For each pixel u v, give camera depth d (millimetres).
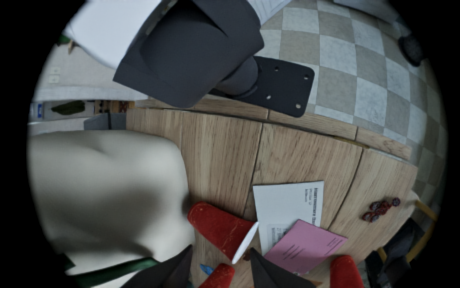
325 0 462
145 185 172
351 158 133
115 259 81
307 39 654
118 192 121
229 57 58
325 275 164
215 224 172
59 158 53
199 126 213
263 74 150
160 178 194
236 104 214
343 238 143
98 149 127
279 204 179
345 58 579
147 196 163
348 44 533
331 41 585
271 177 181
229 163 203
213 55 53
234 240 149
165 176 200
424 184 342
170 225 189
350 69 585
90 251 54
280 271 63
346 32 505
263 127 174
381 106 533
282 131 165
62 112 954
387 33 306
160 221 161
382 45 385
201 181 232
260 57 147
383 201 112
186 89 65
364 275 634
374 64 481
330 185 150
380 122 559
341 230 147
